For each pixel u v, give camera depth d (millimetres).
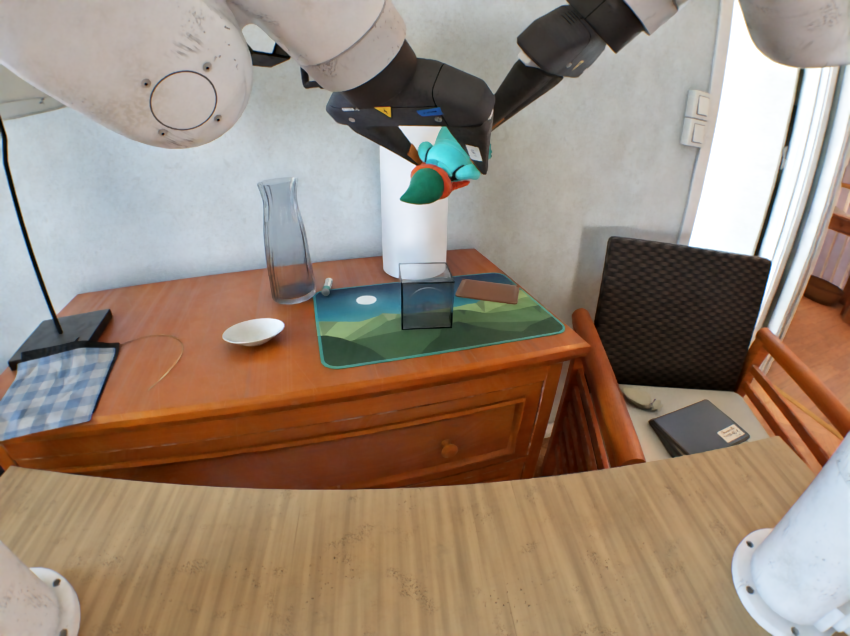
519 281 1036
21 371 439
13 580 189
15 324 663
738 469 406
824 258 3352
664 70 862
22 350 466
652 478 407
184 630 248
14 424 355
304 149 727
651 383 1012
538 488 402
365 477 600
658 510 368
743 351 942
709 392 938
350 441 553
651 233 1106
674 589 289
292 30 191
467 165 379
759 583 265
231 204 730
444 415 578
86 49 107
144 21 113
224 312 630
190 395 442
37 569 251
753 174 1414
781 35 179
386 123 312
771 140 1303
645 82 865
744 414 852
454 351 550
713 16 819
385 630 270
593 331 885
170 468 481
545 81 280
